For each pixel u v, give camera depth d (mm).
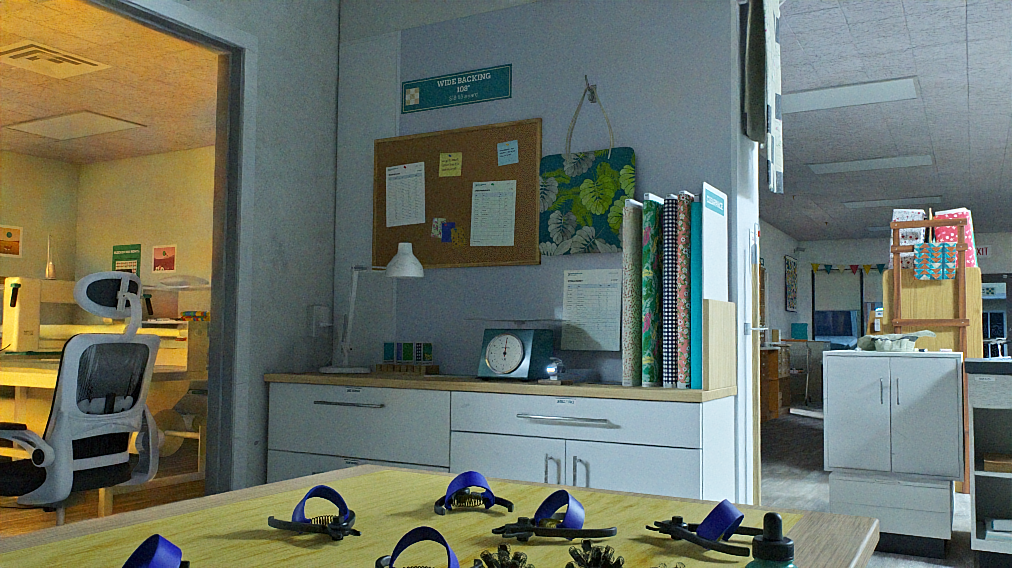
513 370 2728
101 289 2970
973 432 3729
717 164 2705
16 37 5199
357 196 3428
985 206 11273
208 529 1045
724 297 2602
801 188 10086
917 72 5698
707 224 2450
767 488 5681
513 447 2588
